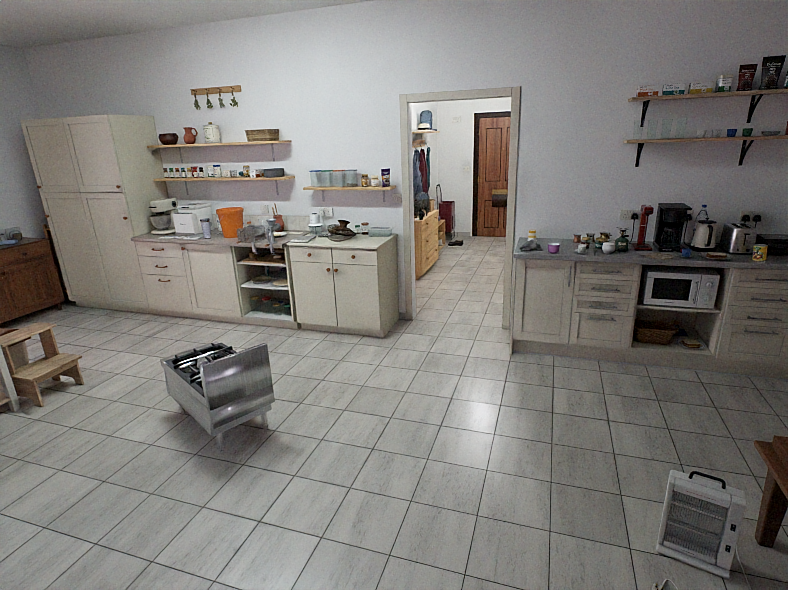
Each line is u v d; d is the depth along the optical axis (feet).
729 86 10.709
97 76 16.702
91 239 16.691
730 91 11.137
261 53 14.510
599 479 8.328
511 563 6.780
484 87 12.808
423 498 8.050
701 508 6.547
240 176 15.963
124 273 16.740
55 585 6.712
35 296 16.989
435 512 7.743
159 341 14.846
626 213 12.598
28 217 17.924
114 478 8.821
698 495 6.378
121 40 15.932
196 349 10.909
